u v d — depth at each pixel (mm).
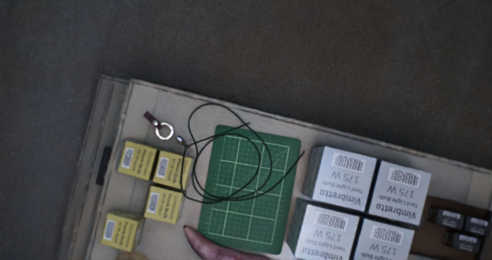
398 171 1291
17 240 2355
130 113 1520
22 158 2366
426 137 2369
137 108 1520
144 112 1520
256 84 2375
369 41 2381
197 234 1482
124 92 1872
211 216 1510
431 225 1507
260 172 1513
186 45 2380
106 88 2224
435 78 2377
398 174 1291
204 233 1508
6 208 2359
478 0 2387
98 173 1803
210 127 1519
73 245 1856
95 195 1862
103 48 2380
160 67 2378
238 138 1516
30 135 2369
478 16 2385
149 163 1401
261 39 2381
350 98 2374
